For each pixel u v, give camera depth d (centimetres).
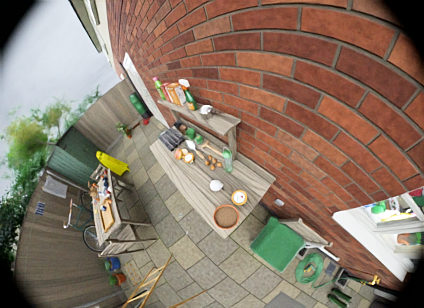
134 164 240.5
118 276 78.4
